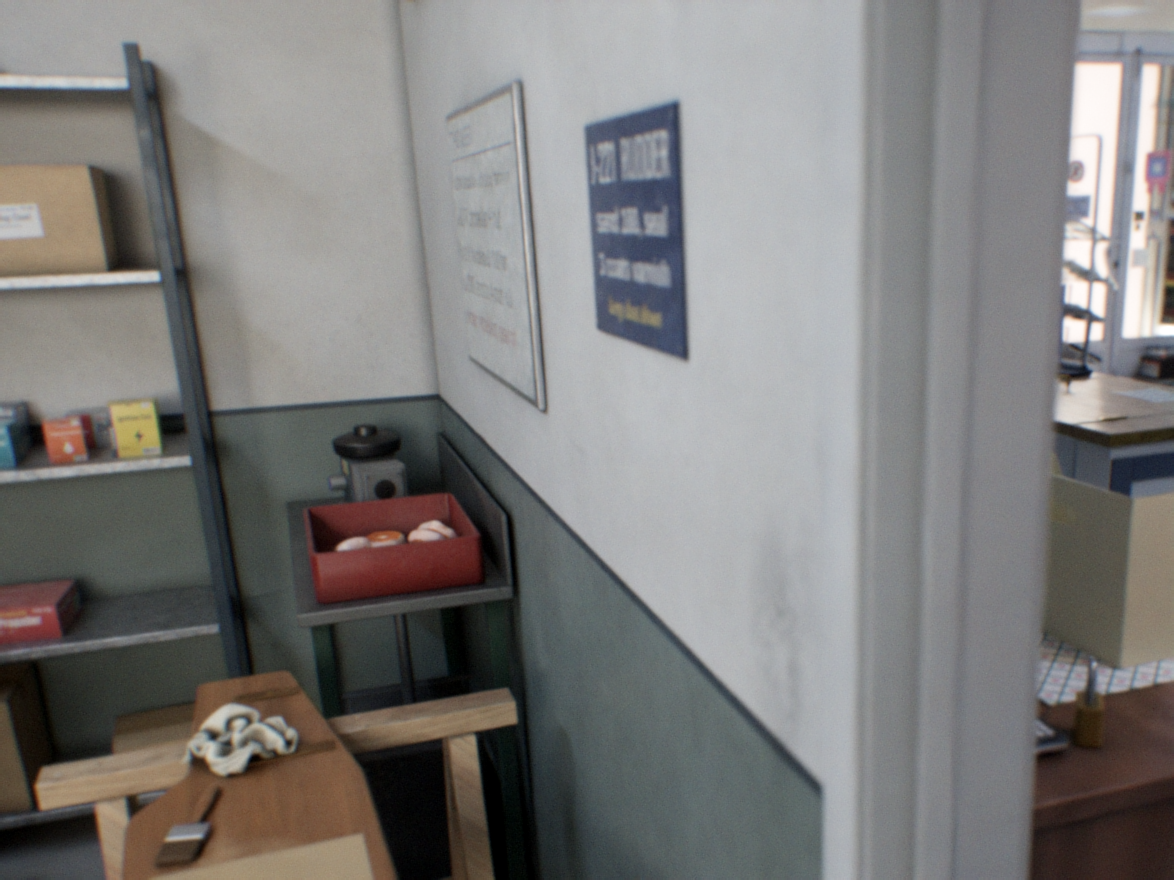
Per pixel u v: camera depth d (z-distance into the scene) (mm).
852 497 875
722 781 1303
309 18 2922
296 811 1648
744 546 1138
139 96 2525
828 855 1005
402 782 2551
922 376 856
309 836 1581
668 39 1152
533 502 2160
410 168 3099
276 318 3084
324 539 2711
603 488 1644
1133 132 8636
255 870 1502
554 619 2119
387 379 3224
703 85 1081
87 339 2943
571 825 2225
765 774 1167
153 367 3014
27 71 2750
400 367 3228
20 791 2865
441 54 2452
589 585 1810
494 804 3119
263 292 3056
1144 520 1610
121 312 2954
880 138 794
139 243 2926
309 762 1793
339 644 3380
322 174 3029
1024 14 806
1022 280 864
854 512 877
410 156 3091
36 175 2527
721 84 1040
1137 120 8633
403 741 1995
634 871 1773
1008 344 875
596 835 2011
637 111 1259
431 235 2977
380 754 2523
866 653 913
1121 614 1646
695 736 1379
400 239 3138
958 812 983
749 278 1037
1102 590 1675
